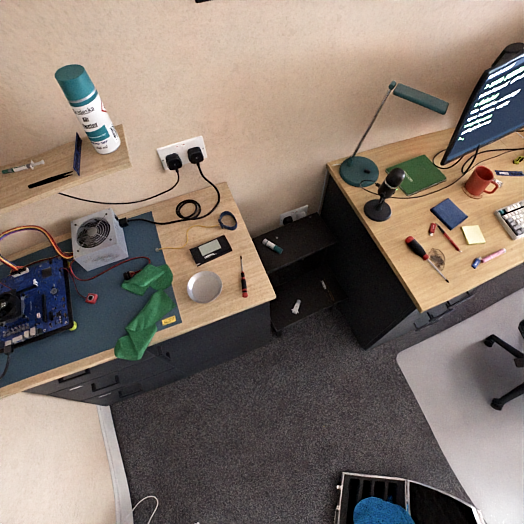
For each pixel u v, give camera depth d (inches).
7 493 34.74
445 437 57.48
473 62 43.35
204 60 30.53
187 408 61.77
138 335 35.66
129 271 39.71
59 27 24.01
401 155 51.70
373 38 34.55
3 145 29.45
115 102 30.65
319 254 61.86
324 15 30.38
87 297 37.64
